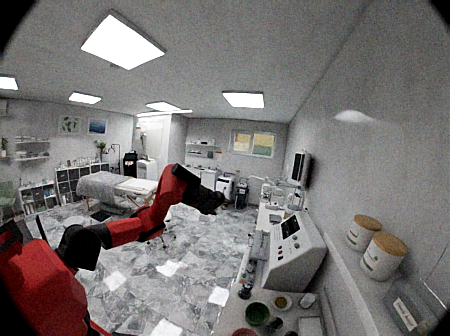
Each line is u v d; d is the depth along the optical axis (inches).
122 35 19.09
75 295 3.40
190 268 56.27
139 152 146.53
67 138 67.04
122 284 34.25
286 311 15.41
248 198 150.43
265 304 17.42
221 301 40.22
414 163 6.79
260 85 57.11
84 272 28.52
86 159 90.19
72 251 5.71
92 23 10.91
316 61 30.16
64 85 32.25
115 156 128.09
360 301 4.67
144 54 30.65
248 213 129.45
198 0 14.69
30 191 32.17
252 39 27.47
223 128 148.28
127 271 42.01
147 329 20.47
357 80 17.43
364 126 17.18
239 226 104.44
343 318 8.70
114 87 54.75
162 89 67.50
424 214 4.55
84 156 88.43
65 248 5.74
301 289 21.11
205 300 39.66
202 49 33.46
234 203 138.08
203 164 160.25
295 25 19.15
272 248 29.01
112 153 123.28
